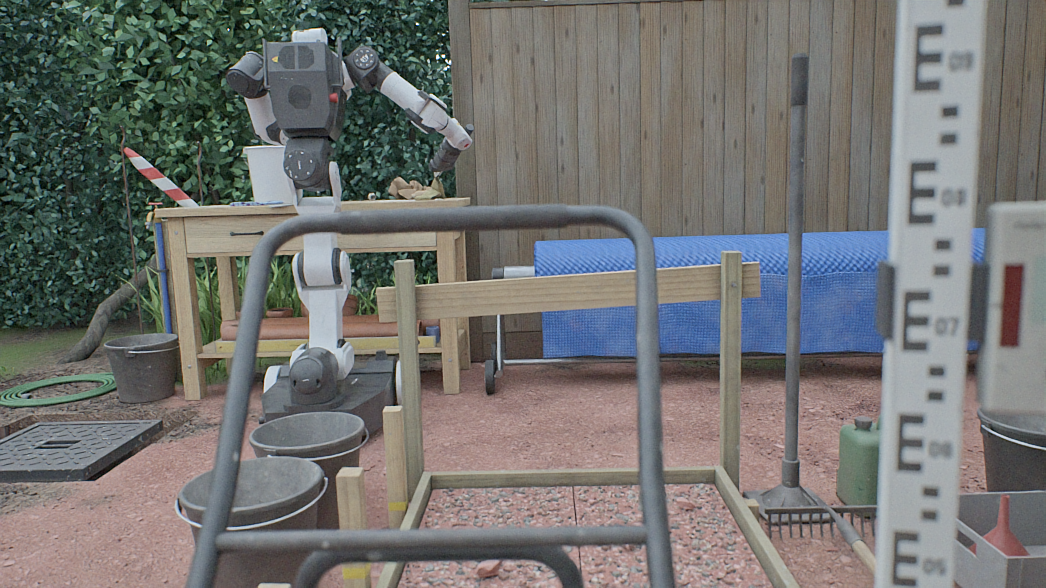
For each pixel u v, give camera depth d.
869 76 3.581
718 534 1.766
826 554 1.776
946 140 0.550
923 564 0.599
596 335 3.230
